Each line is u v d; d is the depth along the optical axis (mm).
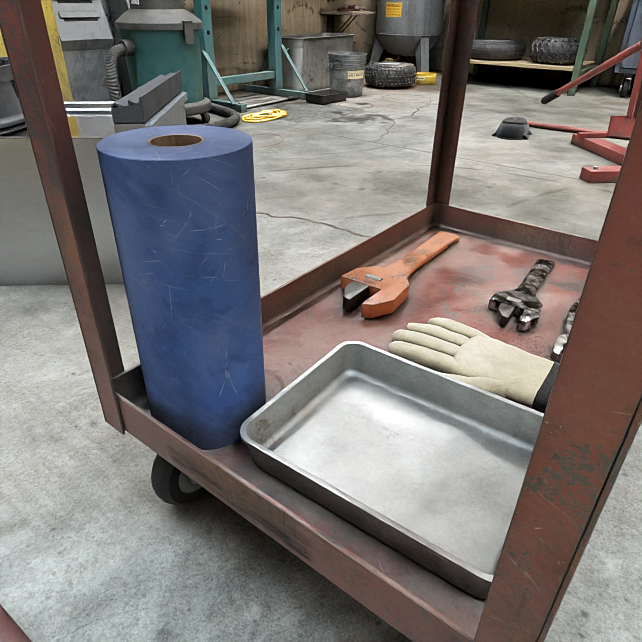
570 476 226
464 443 522
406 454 509
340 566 382
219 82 2867
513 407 514
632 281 179
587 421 210
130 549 574
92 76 2400
